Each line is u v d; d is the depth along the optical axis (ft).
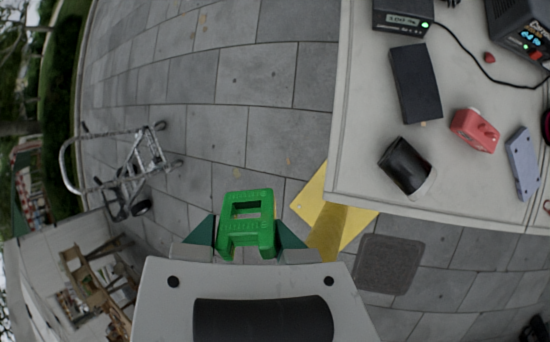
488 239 2.911
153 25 5.003
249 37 3.994
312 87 3.758
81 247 6.517
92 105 7.561
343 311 0.295
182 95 4.883
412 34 1.069
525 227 0.935
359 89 1.320
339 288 0.336
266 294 0.295
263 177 4.430
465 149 1.117
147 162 5.900
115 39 6.044
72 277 3.882
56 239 5.018
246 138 4.414
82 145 8.981
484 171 1.076
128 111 6.004
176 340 0.185
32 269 3.151
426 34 1.073
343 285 0.343
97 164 8.008
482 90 0.990
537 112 0.778
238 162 4.587
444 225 3.282
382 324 4.056
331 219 2.845
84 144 8.761
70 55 7.776
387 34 1.175
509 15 0.534
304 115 3.906
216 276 0.296
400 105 1.226
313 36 3.564
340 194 1.497
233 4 3.974
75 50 8.169
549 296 1.807
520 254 2.530
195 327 0.186
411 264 3.621
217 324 0.198
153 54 5.130
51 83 6.958
